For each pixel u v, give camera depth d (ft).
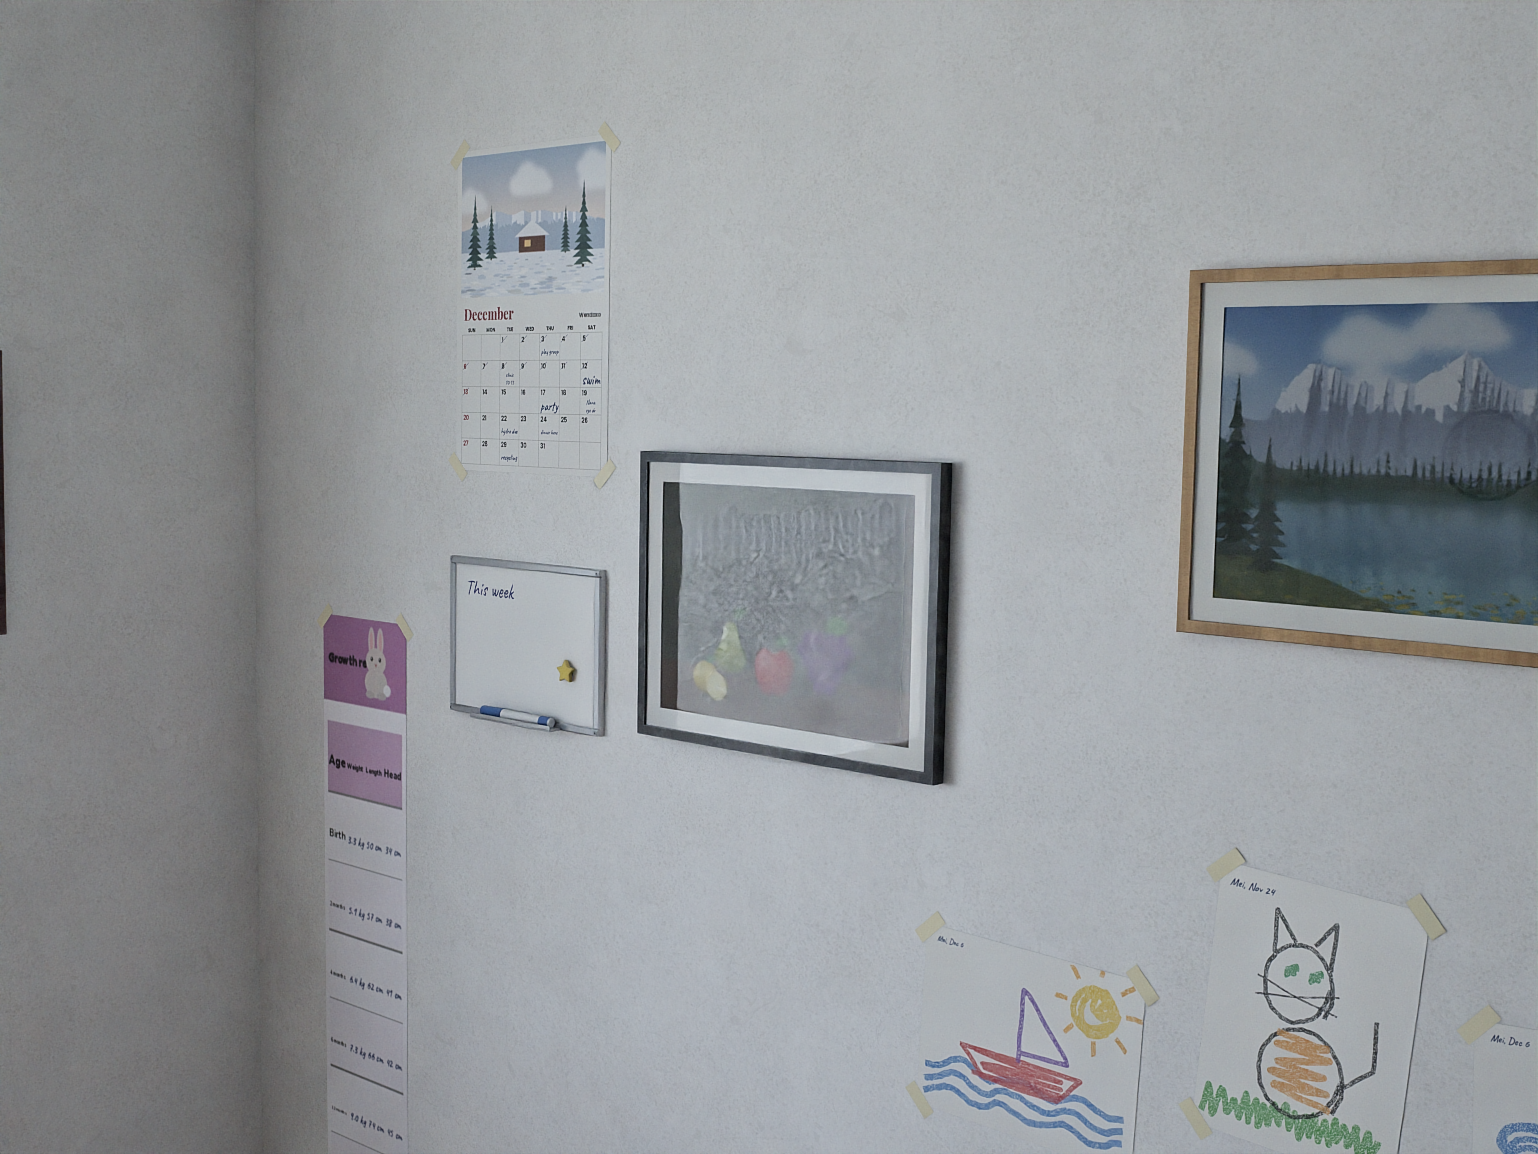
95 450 8.723
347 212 8.799
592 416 7.785
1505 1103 5.433
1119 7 6.058
